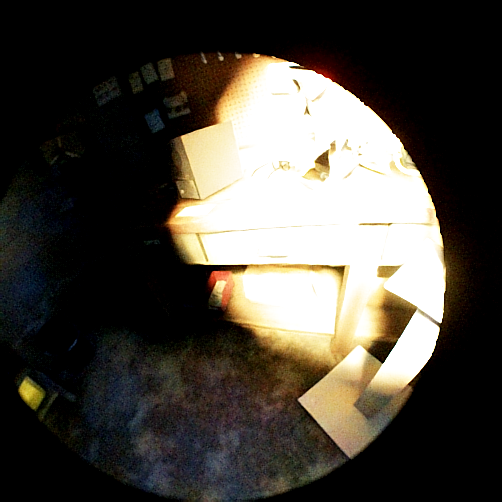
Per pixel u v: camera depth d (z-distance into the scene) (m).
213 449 0.887
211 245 0.800
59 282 1.622
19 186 1.258
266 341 1.261
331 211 0.534
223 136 0.819
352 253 0.619
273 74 0.336
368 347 1.037
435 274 0.343
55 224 1.567
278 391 1.018
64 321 1.526
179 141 0.726
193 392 1.138
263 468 0.772
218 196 0.872
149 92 1.012
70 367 1.523
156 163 1.327
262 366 1.147
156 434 1.001
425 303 0.311
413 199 0.464
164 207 0.975
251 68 0.800
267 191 0.760
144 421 1.071
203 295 1.327
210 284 1.417
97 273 1.965
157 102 1.044
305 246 0.664
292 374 1.064
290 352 1.162
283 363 1.125
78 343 1.450
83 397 1.280
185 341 1.434
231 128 0.830
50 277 1.551
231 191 0.876
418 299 0.322
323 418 0.848
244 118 0.983
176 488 0.773
